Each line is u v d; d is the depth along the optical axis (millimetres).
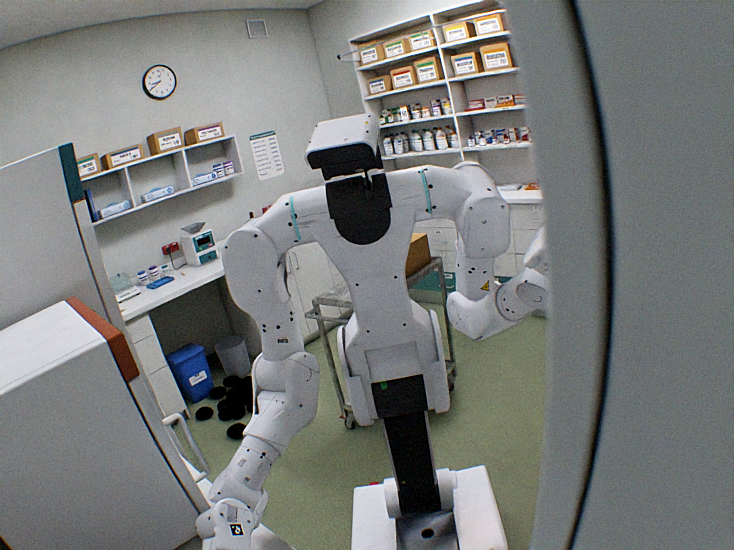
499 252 851
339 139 736
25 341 749
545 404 2231
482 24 2786
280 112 4009
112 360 674
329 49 4133
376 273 843
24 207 973
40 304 1024
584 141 79
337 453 2295
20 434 535
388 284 852
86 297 1134
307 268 3566
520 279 711
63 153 1047
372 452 2245
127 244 3066
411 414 989
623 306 84
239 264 814
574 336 96
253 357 3650
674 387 78
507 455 1952
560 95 79
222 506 657
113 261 2989
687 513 79
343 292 2233
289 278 3441
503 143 3154
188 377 3011
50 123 2507
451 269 3572
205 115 3457
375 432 2409
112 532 643
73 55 2538
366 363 930
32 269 1003
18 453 526
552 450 110
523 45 79
